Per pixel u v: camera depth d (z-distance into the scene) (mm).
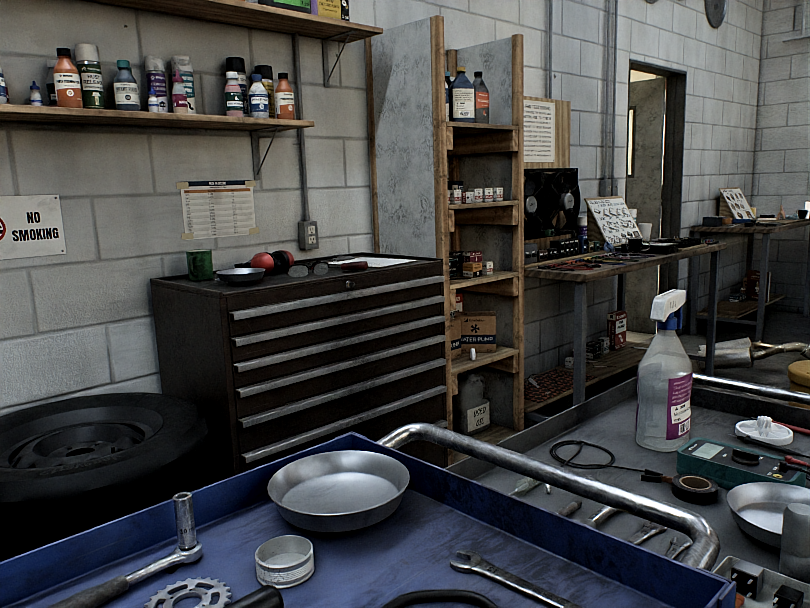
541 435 1147
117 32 2010
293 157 2505
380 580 571
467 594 535
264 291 1888
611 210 3933
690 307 5338
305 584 569
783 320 5660
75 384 2034
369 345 2199
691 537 563
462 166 3086
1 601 548
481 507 661
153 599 548
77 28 1931
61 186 1946
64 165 1946
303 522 623
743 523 811
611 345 4141
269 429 1951
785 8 5643
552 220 3554
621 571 552
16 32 1824
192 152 2221
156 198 2151
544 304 3828
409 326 2288
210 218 2291
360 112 2713
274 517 687
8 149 1841
